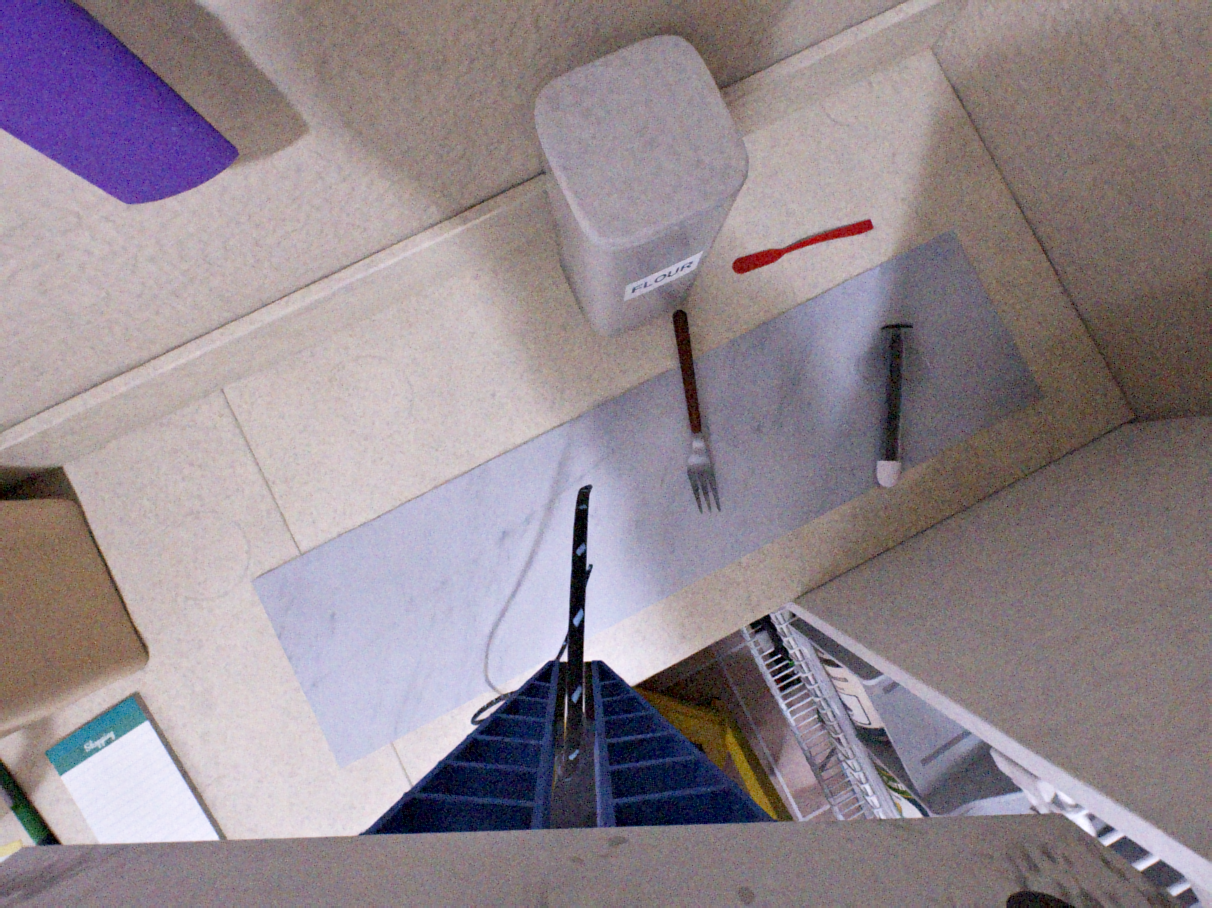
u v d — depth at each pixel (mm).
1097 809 206
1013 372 528
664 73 315
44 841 474
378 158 353
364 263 444
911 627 370
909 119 544
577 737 137
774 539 512
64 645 429
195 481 504
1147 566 310
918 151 542
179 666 494
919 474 523
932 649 334
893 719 466
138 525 500
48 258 305
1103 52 423
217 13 232
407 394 514
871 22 469
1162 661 242
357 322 513
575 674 135
